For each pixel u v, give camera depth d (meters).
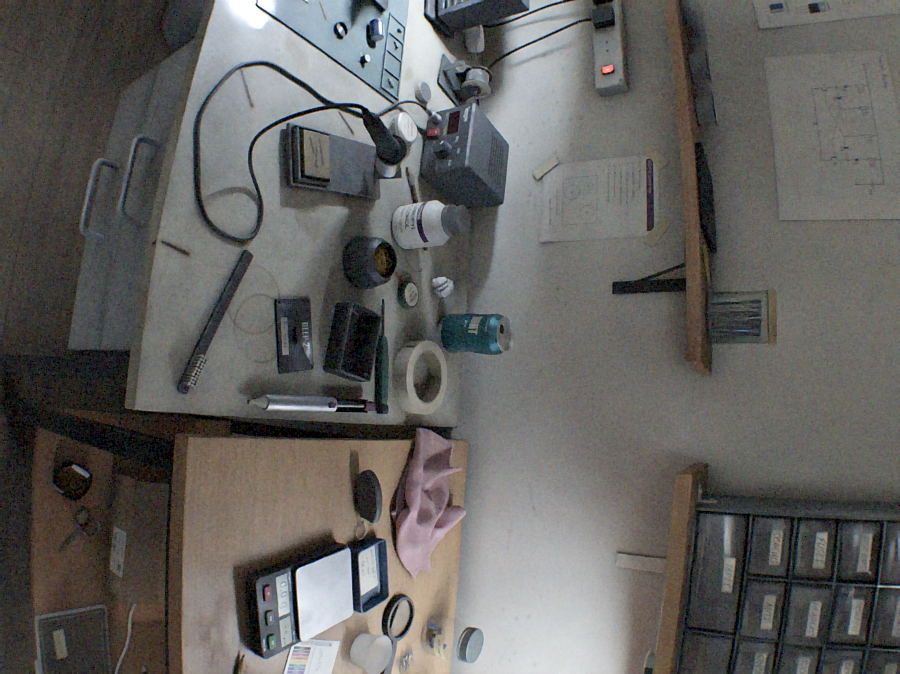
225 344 0.558
